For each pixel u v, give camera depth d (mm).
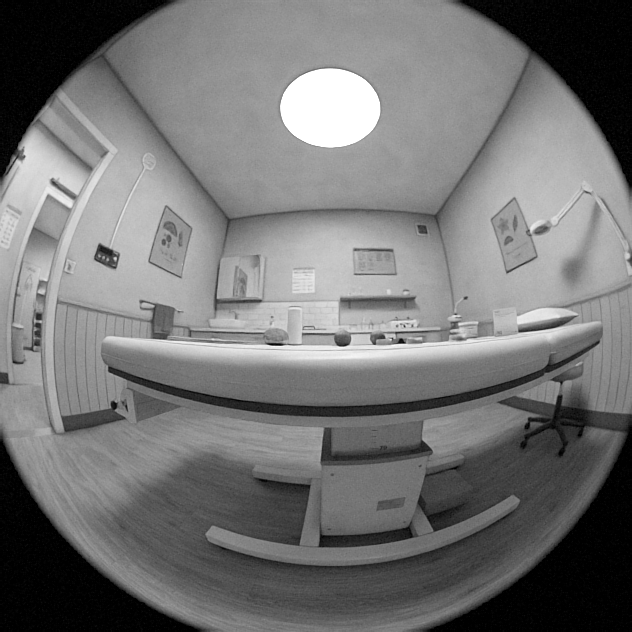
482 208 1541
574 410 369
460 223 2049
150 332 1455
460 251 2157
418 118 1139
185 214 1879
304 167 1990
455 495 393
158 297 1584
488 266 1625
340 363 272
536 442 482
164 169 1357
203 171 1843
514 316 479
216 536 291
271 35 415
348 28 354
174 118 993
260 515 495
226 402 294
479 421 1107
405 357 267
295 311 787
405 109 1078
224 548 272
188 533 287
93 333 823
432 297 2477
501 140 849
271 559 257
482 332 1762
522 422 784
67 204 798
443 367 251
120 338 334
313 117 1263
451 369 248
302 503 599
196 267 2220
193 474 673
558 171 382
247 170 1966
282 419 325
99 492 211
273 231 2846
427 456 416
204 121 1159
